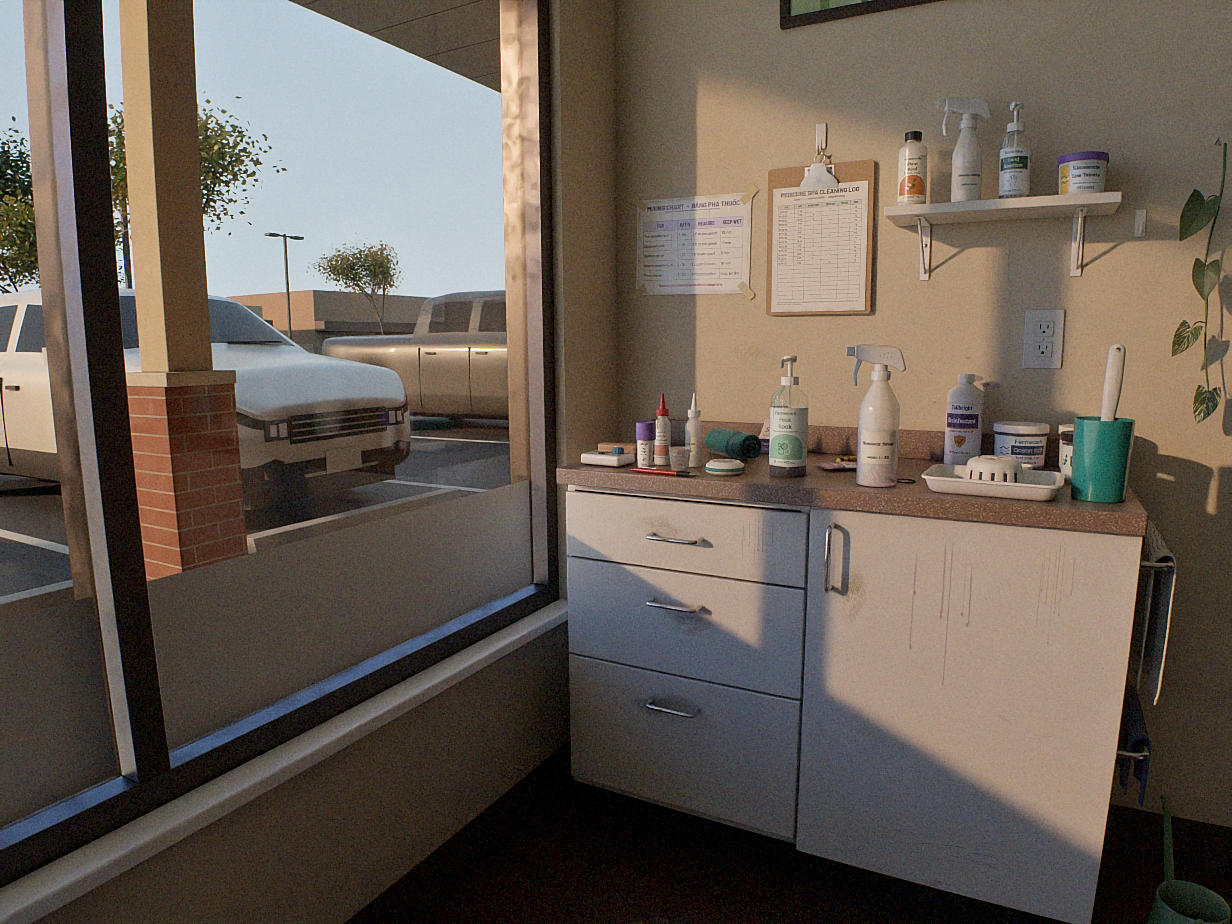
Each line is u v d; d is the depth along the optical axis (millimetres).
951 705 1258
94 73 844
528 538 1777
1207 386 1311
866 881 1444
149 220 2629
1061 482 1170
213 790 1016
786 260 1694
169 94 2598
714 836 1592
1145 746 1185
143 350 2746
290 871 1140
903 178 1478
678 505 1453
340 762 1220
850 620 1321
